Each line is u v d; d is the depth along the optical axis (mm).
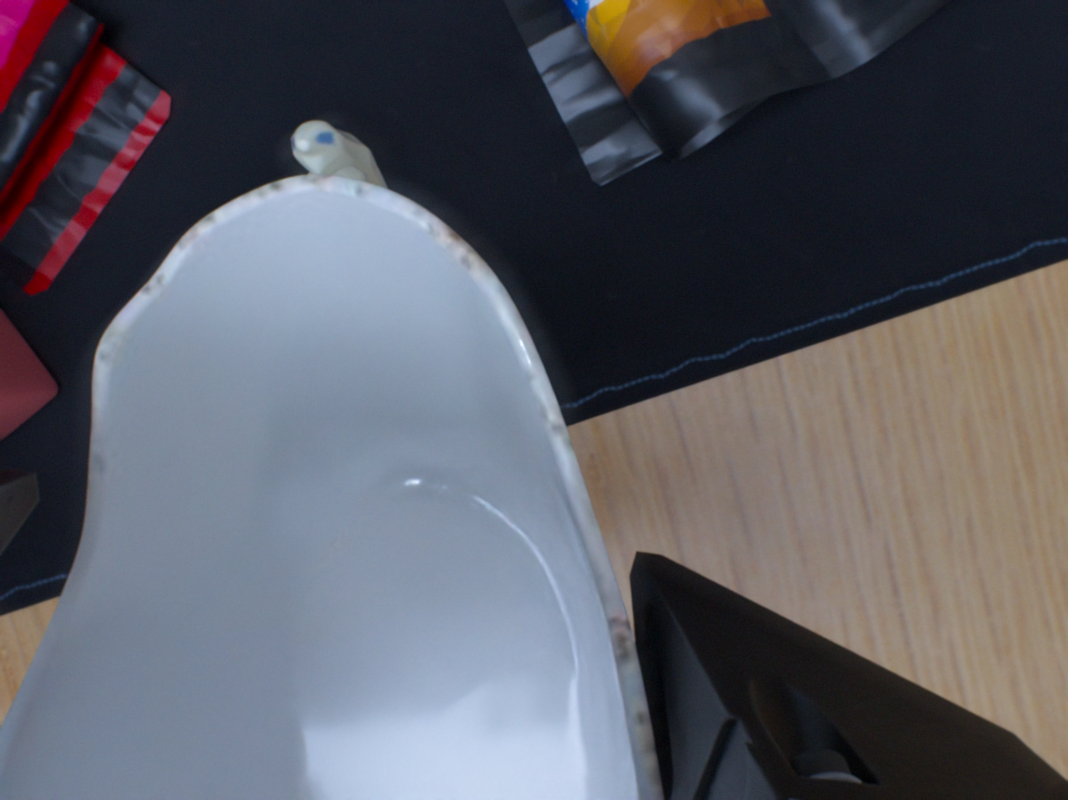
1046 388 326
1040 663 333
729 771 81
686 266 335
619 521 346
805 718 86
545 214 339
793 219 330
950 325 328
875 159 326
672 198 334
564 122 335
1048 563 330
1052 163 320
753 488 339
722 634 102
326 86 345
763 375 336
